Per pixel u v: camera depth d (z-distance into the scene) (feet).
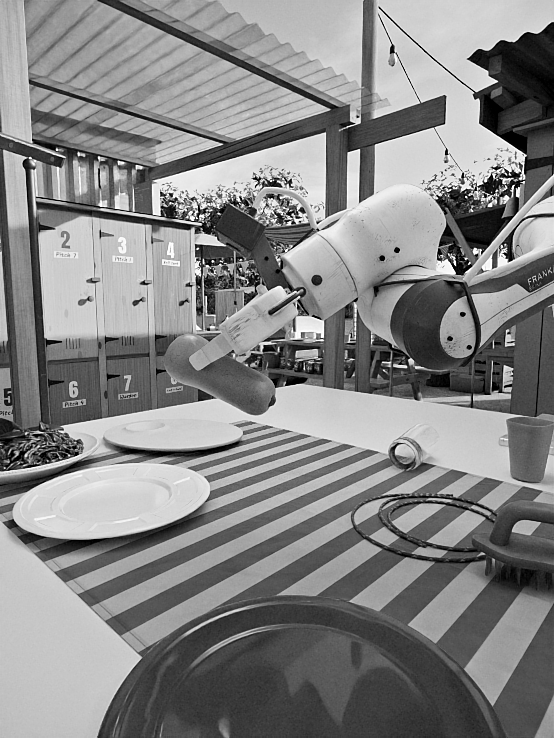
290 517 2.142
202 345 1.711
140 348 8.742
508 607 1.496
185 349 1.683
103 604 1.513
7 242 3.828
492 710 1.042
